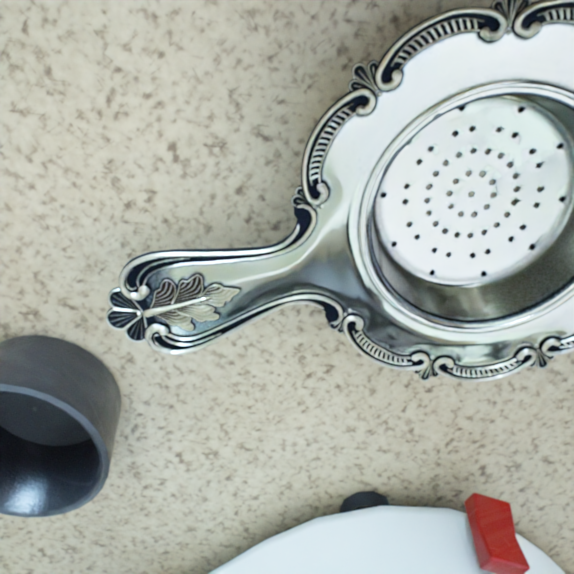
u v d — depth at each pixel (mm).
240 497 198
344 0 123
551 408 181
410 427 184
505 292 150
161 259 134
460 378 152
